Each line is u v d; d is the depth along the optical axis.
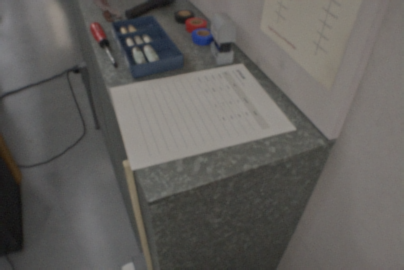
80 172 1.915
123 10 0.889
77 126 2.203
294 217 0.685
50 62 2.801
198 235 0.564
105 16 0.848
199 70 0.669
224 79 0.646
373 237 0.504
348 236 0.567
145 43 0.697
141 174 0.471
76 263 1.508
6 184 1.555
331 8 0.437
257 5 0.614
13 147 2.046
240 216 0.579
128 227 1.664
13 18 3.539
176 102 0.590
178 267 0.624
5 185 1.534
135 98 0.596
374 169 0.470
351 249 0.566
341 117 0.495
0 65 2.779
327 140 0.530
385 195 0.460
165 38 0.738
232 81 0.642
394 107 0.407
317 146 0.521
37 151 2.027
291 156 0.507
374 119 0.447
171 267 0.604
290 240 0.784
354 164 0.510
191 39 0.766
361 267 0.549
